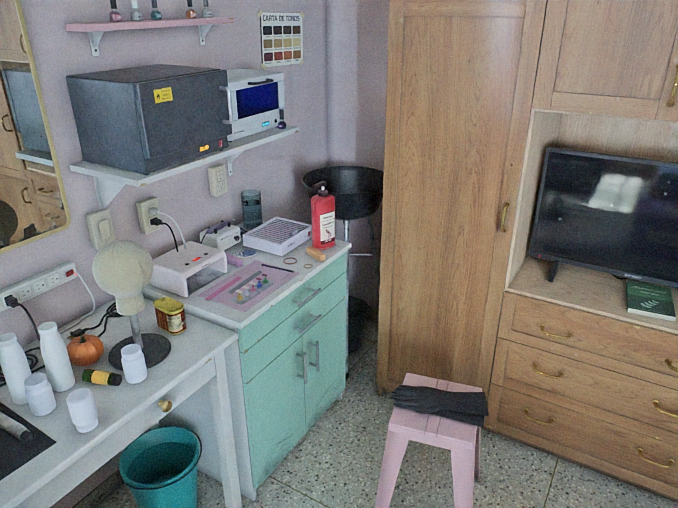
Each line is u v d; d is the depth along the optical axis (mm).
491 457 2144
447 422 1701
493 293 1956
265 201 2430
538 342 1935
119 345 1537
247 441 1835
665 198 1755
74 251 1645
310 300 1959
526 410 2060
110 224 1703
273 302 1721
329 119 2729
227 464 1793
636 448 1899
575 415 1968
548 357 1937
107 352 1530
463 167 1844
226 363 1730
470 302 2030
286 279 1835
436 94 1798
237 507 1902
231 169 2179
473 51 1685
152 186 1851
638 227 1831
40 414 1291
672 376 1732
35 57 1418
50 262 1584
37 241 1535
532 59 1598
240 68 2100
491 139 1758
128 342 1548
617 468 1959
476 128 1771
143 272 1373
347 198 2274
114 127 1440
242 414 1790
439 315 2126
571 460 2116
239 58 2083
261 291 1754
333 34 2542
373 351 2788
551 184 1928
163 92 1410
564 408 1981
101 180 1643
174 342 1574
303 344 1986
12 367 1284
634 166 1768
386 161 1983
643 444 1871
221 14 1952
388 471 1769
